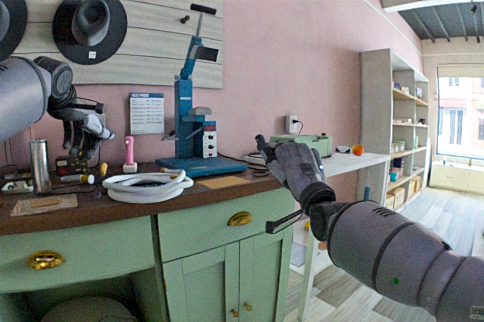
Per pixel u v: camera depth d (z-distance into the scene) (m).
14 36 0.727
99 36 0.905
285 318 1.234
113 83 1.036
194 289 0.744
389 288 0.270
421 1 2.211
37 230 0.440
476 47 3.018
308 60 1.820
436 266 0.223
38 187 0.558
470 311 0.147
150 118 1.174
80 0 0.869
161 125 1.212
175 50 1.188
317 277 1.624
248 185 0.781
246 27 1.449
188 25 1.208
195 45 0.870
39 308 0.874
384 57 2.101
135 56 1.076
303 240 1.589
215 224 0.755
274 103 1.650
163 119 1.214
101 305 0.929
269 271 0.946
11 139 0.806
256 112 1.567
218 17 1.306
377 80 2.204
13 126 0.318
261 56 1.543
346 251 0.360
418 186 3.334
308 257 1.147
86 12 0.831
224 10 1.343
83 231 0.527
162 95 1.194
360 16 2.307
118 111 1.085
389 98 2.123
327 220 0.466
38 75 0.347
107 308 0.917
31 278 0.445
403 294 0.248
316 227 0.499
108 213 0.539
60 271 0.493
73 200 0.545
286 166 0.633
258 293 0.927
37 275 0.456
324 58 1.943
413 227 0.292
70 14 0.858
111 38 0.991
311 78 1.859
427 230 0.280
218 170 0.888
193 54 0.886
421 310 1.077
